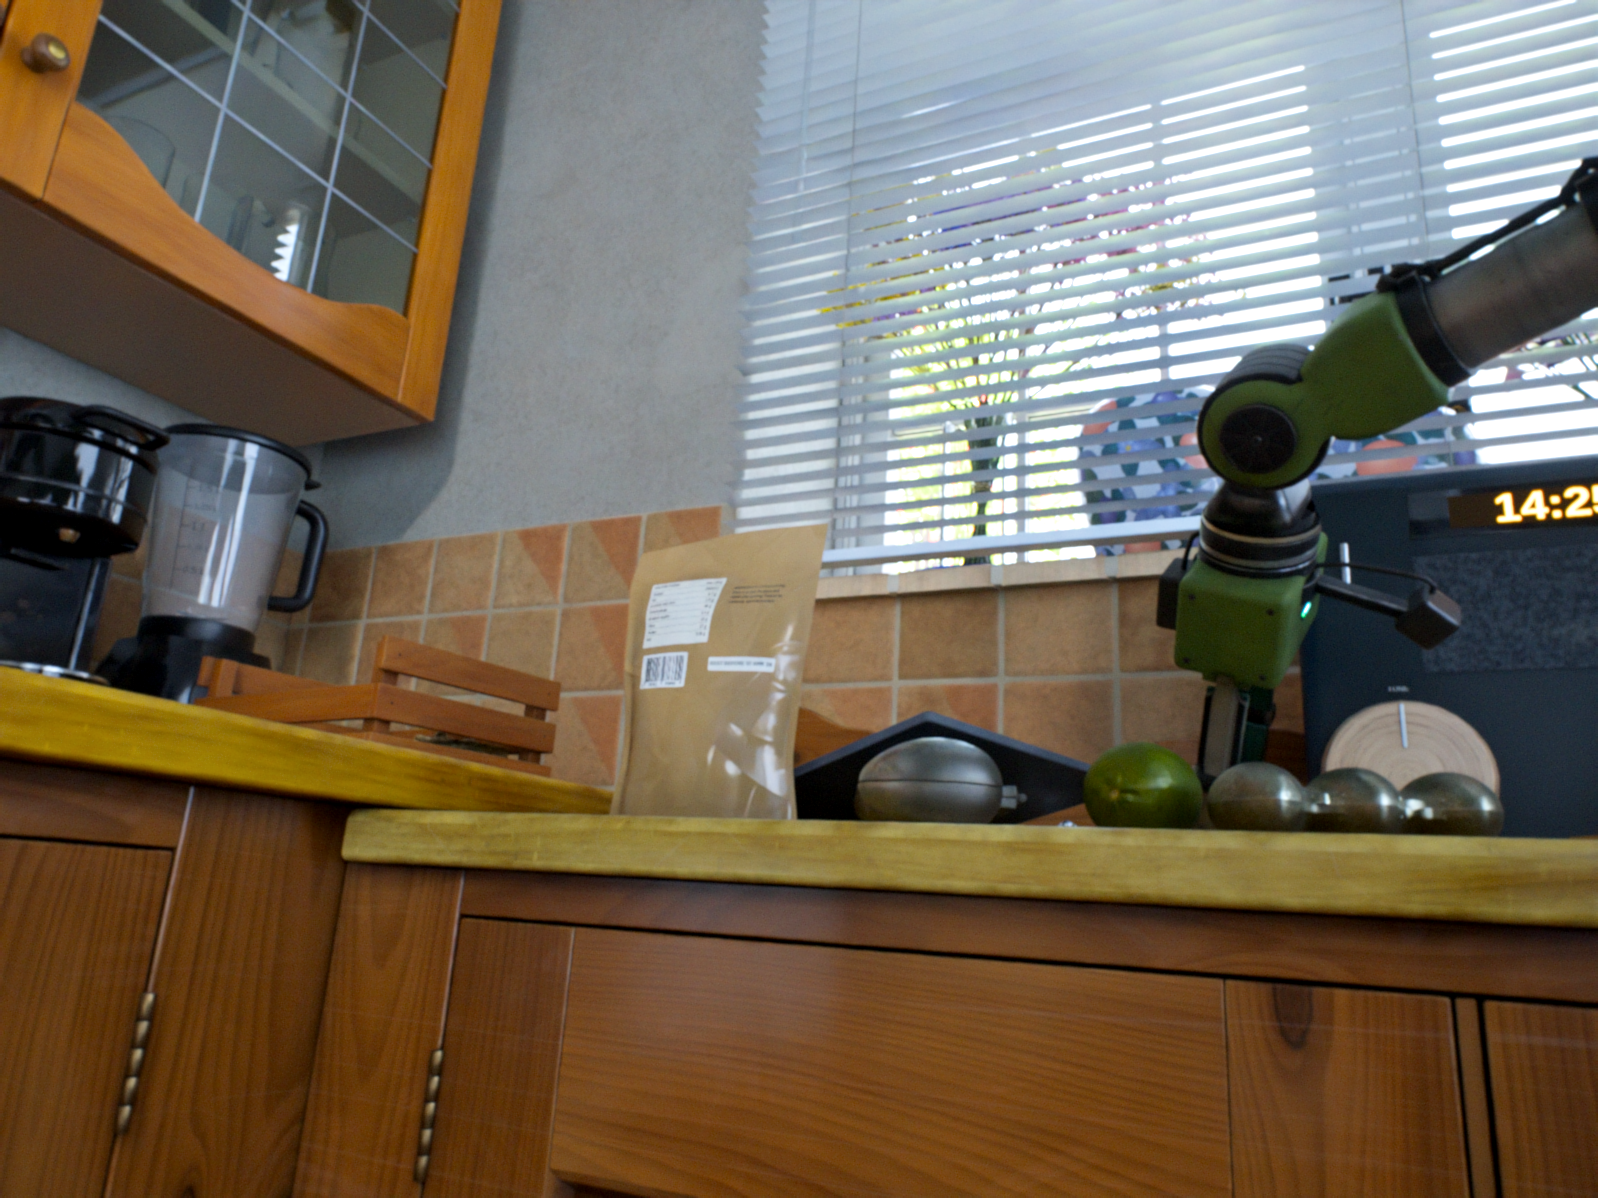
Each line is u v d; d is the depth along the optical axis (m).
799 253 1.174
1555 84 0.881
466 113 1.377
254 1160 0.592
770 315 1.176
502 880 0.603
